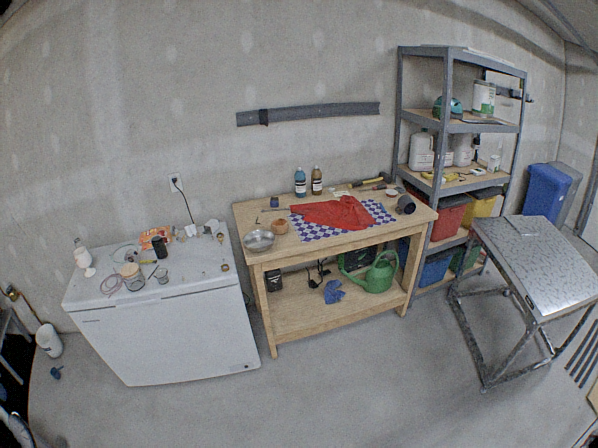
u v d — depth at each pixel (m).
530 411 1.057
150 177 1.476
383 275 1.825
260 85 1.447
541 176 2.327
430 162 1.798
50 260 1.417
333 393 1.507
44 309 1.537
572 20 1.116
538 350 1.462
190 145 1.477
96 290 1.103
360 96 1.657
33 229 1.274
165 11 1.063
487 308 1.950
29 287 1.407
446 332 1.821
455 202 1.708
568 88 2.271
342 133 1.743
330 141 1.744
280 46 1.369
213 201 1.681
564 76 2.231
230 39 1.267
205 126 1.457
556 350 1.296
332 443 1.210
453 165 1.946
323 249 1.418
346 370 1.649
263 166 1.683
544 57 1.972
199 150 1.509
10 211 1.133
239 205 1.694
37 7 0.599
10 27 0.500
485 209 1.905
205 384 1.546
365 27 1.439
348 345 1.823
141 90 1.233
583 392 0.911
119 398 1.330
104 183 1.381
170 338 1.298
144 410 1.299
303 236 1.390
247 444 1.202
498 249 1.380
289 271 2.133
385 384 1.528
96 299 1.053
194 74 1.299
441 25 1.546
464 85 1.846
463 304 2.032
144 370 1.360
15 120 0.924
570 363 1.210
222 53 1.293
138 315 1.168
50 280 1.472
